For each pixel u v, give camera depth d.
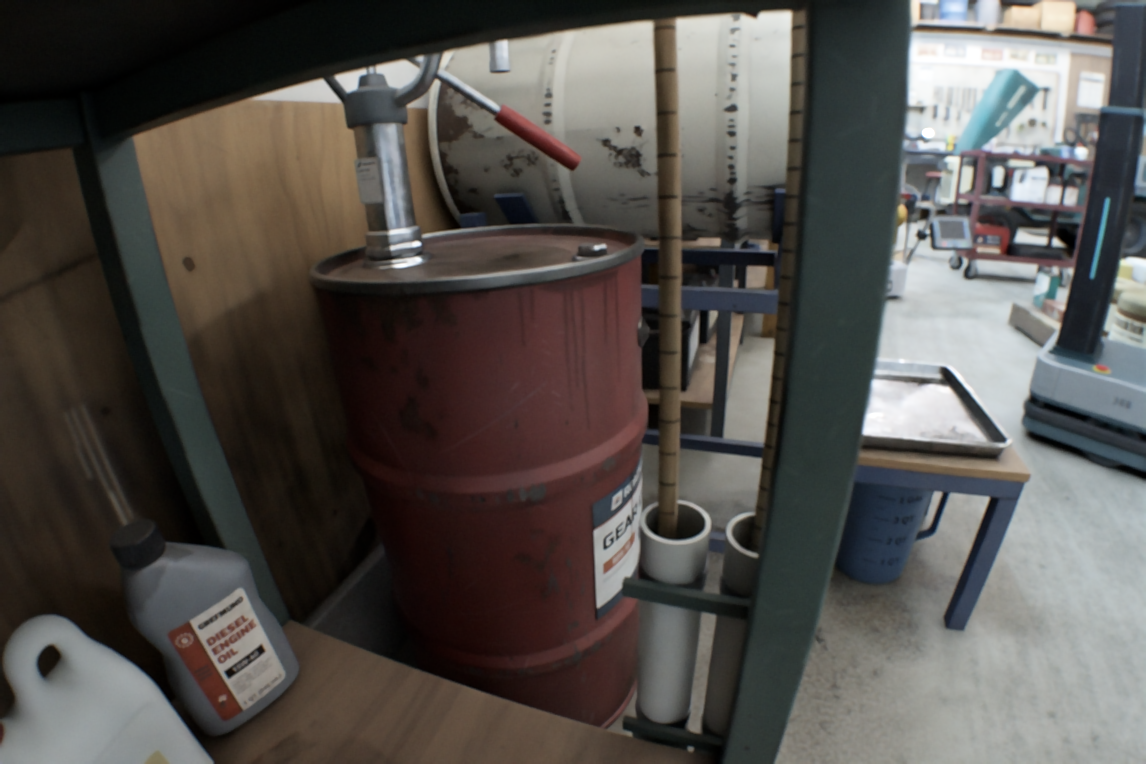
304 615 0.676
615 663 0.686
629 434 0.565
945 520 1.077
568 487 0.513
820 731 0.682
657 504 0.380
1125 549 0.900
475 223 0.820
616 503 0.581
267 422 0.604
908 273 3.357
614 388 0.526
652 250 1.091
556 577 0.560
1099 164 1.068
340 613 0.725
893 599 0.894
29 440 0.358
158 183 0.445
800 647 0.283
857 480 0.770
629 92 0.681
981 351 1.991
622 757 0.409
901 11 0.157
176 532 0.497
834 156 0.185
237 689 0.418
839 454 0.231
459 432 0.471
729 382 1.554
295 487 0.653
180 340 0.424
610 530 0.585
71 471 0.393
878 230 0.190
